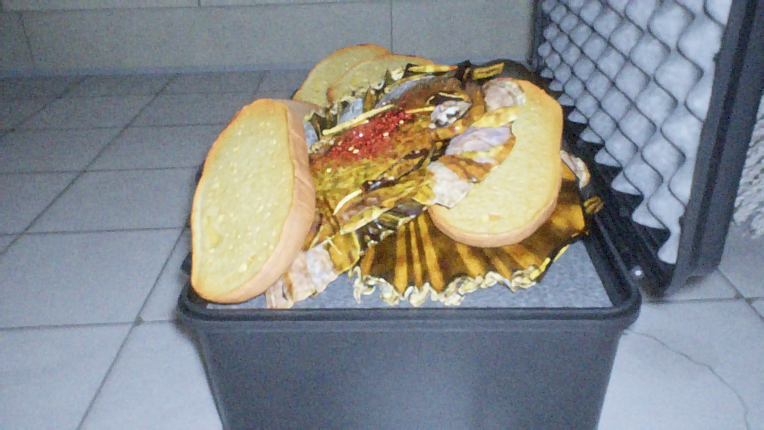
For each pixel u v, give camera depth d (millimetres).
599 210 516
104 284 723
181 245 795
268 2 1399
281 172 453
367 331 405
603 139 562
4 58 1504
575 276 470
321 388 440
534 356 420
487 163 436
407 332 414
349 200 444
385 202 430
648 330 622
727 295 670
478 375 430
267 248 411
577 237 468
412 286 450
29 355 618
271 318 407
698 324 629
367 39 1503
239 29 1486
